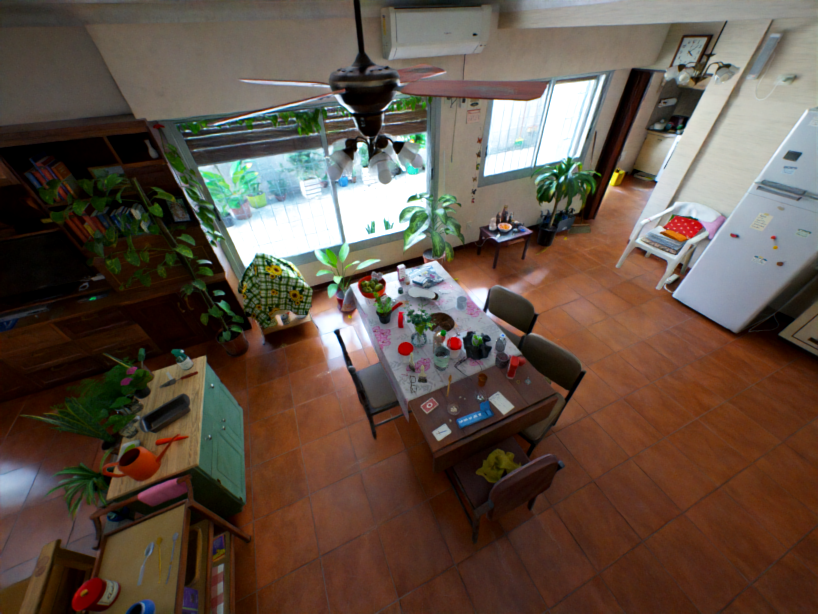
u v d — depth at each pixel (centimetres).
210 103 227.5
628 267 409.6
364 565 190.7
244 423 263.1
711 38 316.4
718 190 346.1
